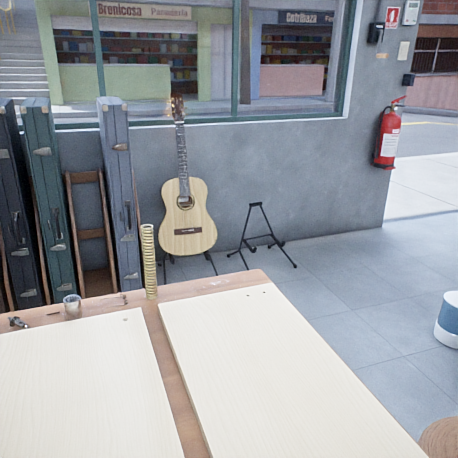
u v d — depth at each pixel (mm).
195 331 761
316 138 2907
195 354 703
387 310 2328
